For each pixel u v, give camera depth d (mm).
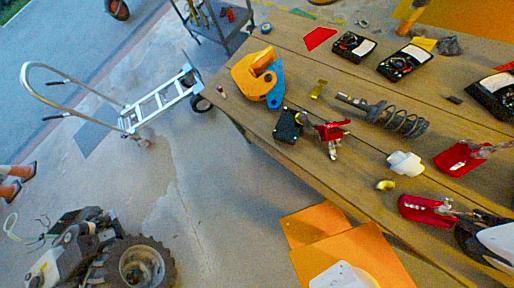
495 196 408
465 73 515
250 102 700
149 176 1689
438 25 915
